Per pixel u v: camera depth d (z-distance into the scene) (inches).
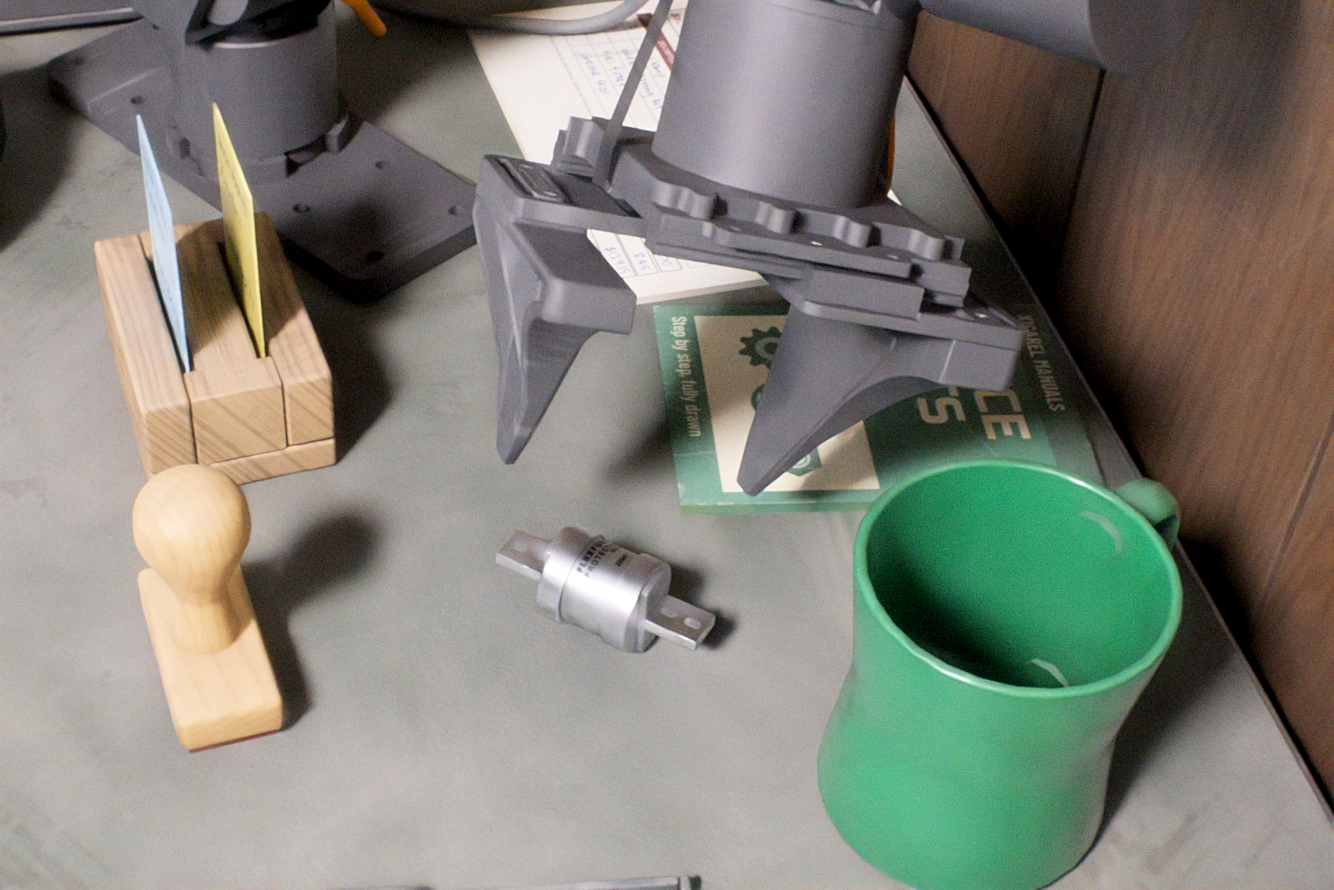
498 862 20.66
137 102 30.29
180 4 26.28
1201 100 24.41
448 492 24.75
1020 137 30.09
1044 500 20.67
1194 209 24.93
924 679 18.59
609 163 19.40
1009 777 19.28
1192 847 21.32
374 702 22.16
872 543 19.88
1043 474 20.50
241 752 21.49
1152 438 26.83
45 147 29.76
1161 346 26.27
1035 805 19.70
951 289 18.92
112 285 24.90
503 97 31.27
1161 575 19.62
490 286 21.48
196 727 21.03
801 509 24.85
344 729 21.84
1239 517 24.64
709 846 20.99
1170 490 26.46
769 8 18.33
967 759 19.14
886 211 19.54
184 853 20.44
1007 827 19.81
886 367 20.10
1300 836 21.50
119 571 23.36
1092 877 20.96
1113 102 26.84
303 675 22.38
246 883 20.22
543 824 21.07
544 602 22.66
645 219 18.39
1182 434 25.95
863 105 18.77
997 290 28.57
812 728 22.30
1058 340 28.03
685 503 24.63
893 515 20.20
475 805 21.19
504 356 21.81
